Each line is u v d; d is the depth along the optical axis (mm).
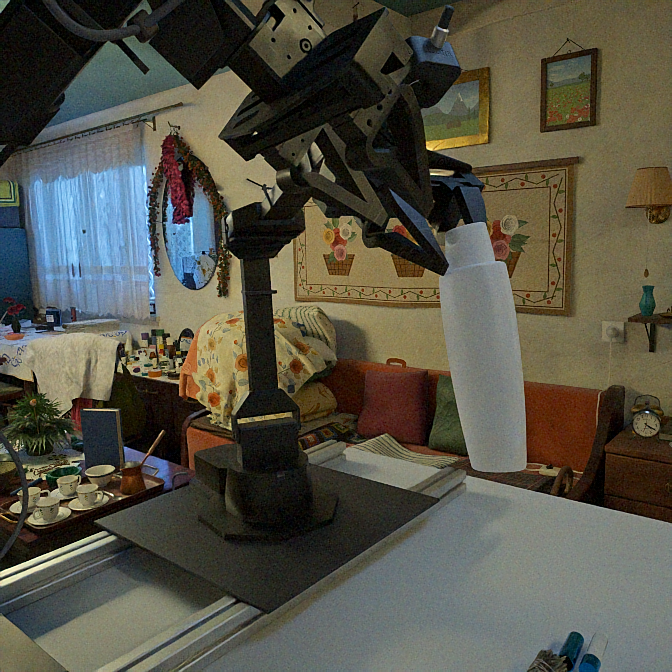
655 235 2288
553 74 2436
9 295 5111
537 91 2493
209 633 658
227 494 918
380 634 709
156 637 649
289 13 334
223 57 325
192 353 3099
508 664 650
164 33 304
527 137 2545
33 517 1661
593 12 2318
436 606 760
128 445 4287
